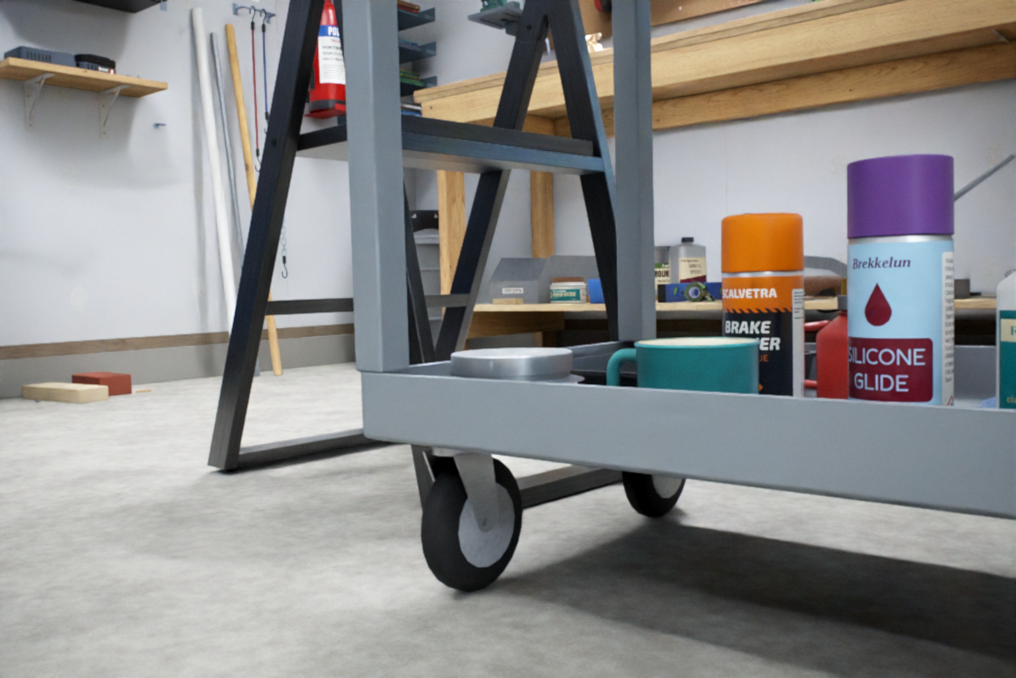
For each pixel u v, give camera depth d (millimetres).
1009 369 535
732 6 2885
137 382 2922
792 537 1002
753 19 2203
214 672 688
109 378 2604
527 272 3135
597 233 1434
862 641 712
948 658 676
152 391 2710
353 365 3436
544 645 722
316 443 1535
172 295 3026
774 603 800
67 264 2764
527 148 1298
